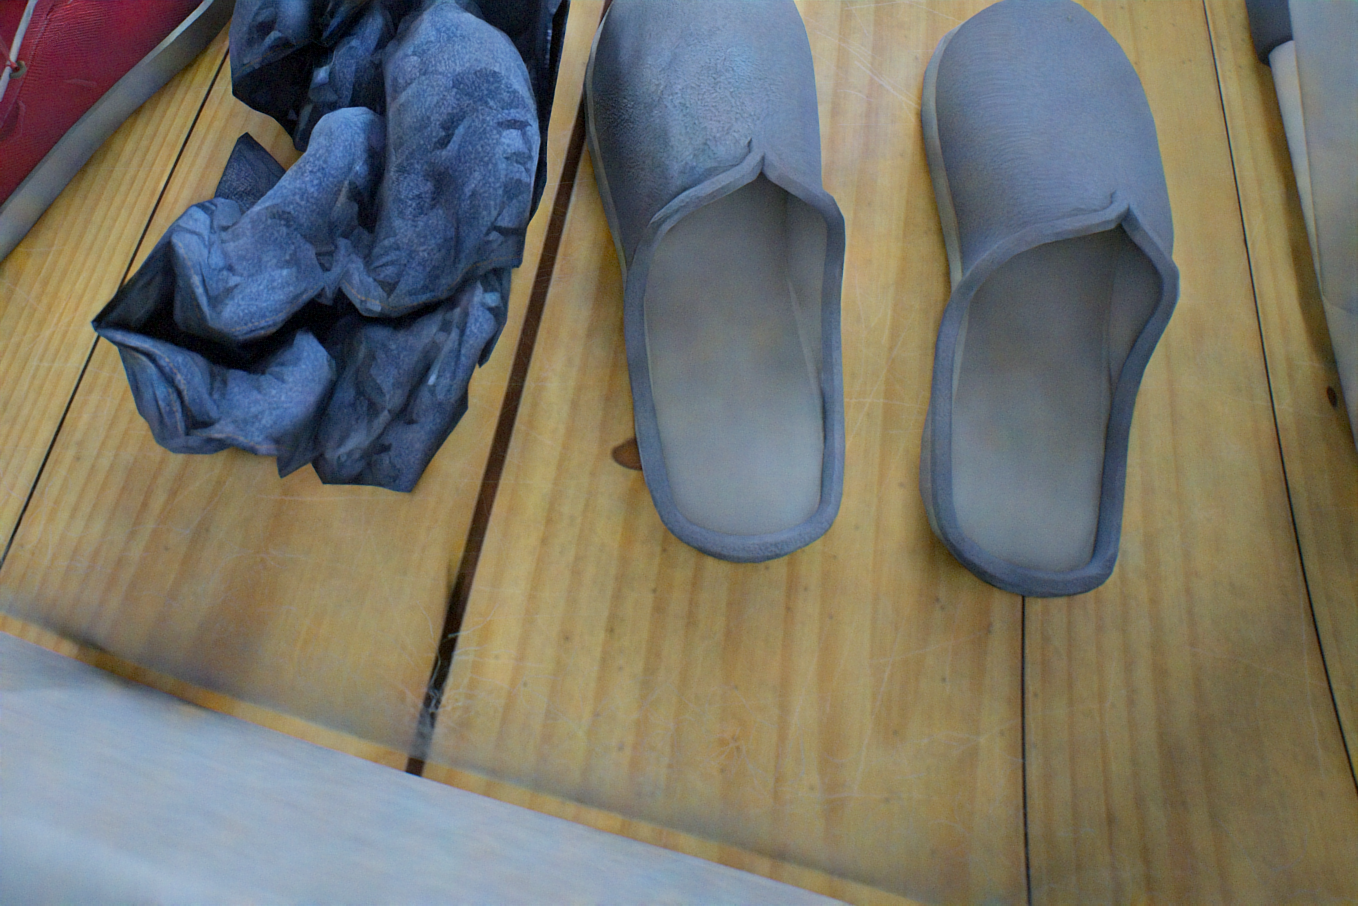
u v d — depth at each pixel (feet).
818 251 1.128
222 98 1.339
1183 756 0.943
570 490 1.083
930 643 0.997
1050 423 1.081
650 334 1.132
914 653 0.991
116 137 1.303
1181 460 1.102
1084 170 1.056
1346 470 1.099
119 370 1.138
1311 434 1.121
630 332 1.104
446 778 0.924
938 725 0.954
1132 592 1.024
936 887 0.881
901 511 1.072
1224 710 0.965
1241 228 1.270
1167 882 0.889
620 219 1.194
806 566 1.040
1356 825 0.921
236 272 0.954
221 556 1.033
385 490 1.078
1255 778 0.935
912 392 1.147
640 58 1.190
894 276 1.227
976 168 1.178
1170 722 0.958
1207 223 1.273
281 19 1.170
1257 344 1.182
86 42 1.170
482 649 0.991
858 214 1.272
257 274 0.964
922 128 1.344
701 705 0.965
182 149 1.296
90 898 0.440
